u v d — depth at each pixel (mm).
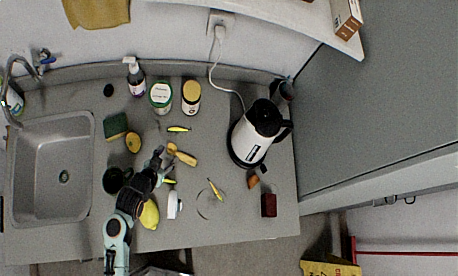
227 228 815
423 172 494
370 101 527
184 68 716
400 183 647
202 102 788
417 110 395
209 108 799
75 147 688
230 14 538
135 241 680
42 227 534
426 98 367
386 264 1663
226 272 1713
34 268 1067
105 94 628
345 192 772
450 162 391
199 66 724
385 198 1269
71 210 681
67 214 673
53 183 646
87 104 606
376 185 666
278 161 913
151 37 566
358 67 546
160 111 693
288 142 937
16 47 339
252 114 773
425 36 331
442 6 270
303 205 1068
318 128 773
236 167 837
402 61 405
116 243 320
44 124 540
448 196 1102
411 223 1409
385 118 489
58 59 476
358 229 1970
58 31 387
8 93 386
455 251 1071
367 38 491
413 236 1398
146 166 432
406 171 484
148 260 1477
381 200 1451
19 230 490
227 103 830
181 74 745
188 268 1596
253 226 857
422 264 1327
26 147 537
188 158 741
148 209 637
